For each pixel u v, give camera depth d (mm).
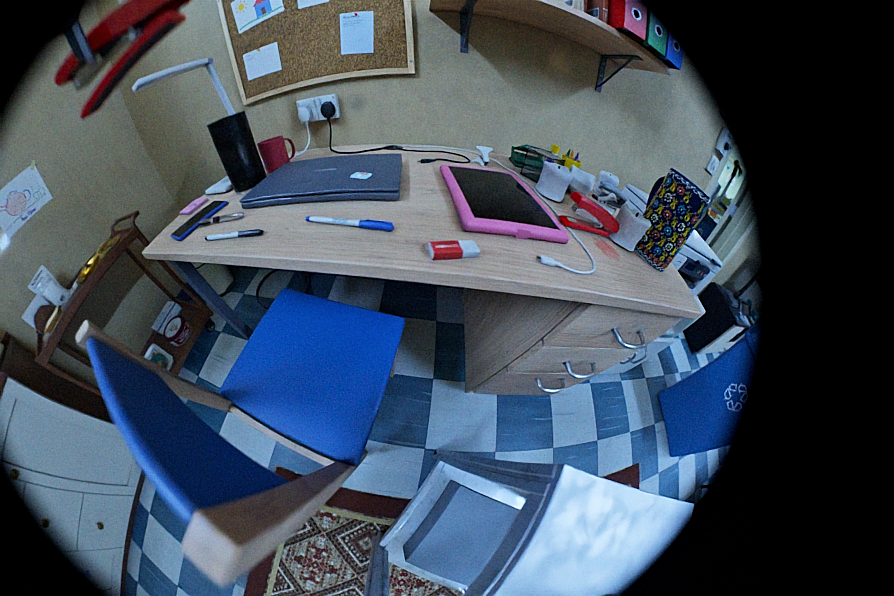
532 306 402
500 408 698
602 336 264
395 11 275
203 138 689
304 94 535
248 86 501
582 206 224
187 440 130
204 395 359
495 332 597
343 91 516
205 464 111
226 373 920
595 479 88
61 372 247
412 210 316
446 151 526
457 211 297
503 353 515
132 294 839
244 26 309
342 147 642
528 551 67
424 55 378
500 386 578
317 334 529
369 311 559
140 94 447
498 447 598
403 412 759
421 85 457
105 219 607
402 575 318
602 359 329
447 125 539
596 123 314
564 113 354
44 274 263
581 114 324
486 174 370
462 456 392
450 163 461
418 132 585
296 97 546
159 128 624
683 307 113
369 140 645
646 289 160
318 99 522
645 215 179
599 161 399
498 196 303
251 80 483
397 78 455
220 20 275
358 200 353
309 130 646
